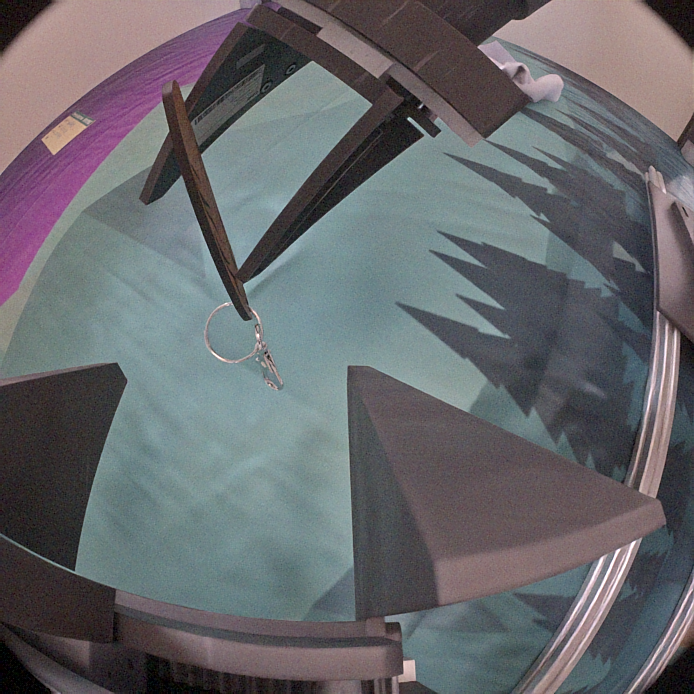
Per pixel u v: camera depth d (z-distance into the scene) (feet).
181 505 0.540
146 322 0.674
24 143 1.078
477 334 0.666
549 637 0.429
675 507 0.504
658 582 0.434
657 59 0.827
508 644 0.434
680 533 0.474
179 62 1.242
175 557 0.502
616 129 1.074
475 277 0.715
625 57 0.997
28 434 0.192
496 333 0.667
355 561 0.233
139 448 0.576
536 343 0.660
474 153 0.882
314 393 0.622
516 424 0.599
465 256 0.735
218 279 0.711
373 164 0.443
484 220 0.778
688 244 0.684
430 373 0.636
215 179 0.832
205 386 0.624
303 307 0.685
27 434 0.190
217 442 0.586
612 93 1.286
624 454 0.566
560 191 0.841
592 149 0.961
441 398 0.619
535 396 0.619
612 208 0.835
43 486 0.199
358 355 0.649
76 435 0.261
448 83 0.232
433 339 0.661
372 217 0.773
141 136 0.953
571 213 0.808
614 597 0.394
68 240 0.777
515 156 0.890
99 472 0.552
